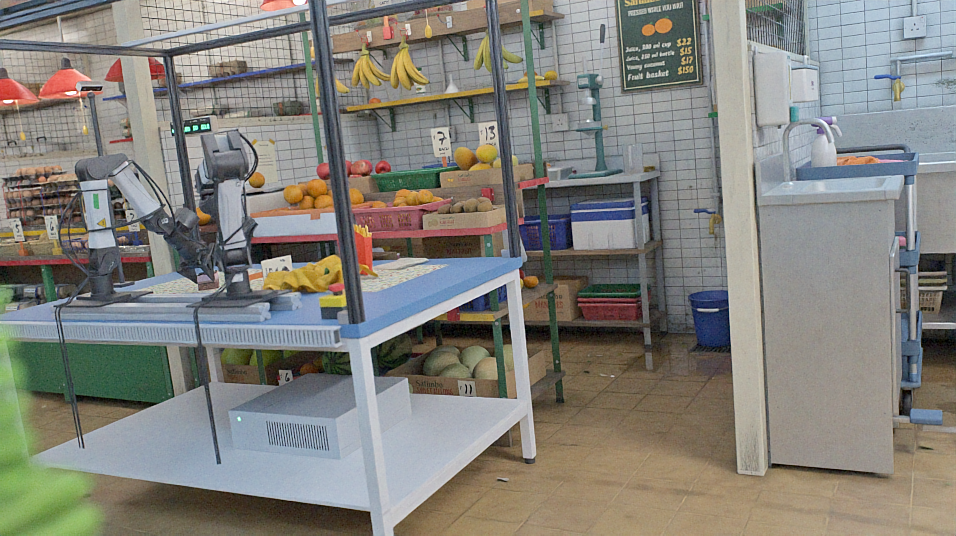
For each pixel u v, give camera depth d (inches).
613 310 166.31
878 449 95.75
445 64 186.08
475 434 98.88
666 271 170.80
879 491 93.32
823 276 95.16
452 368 124.44
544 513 96.66
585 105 172.43
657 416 124.69
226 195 81.73
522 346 109.00
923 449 103.15
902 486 93.92
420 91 181.02
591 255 177.97
